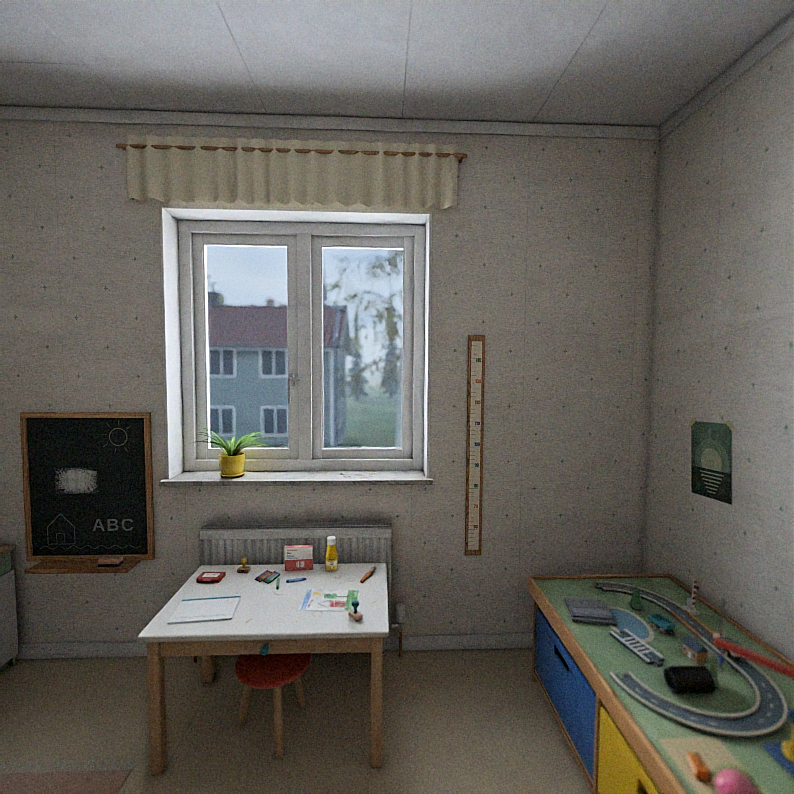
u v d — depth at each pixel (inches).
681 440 74.99
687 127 73.83
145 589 81.86
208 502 81.39
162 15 55.66
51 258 77.53
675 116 76.09
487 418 82.75
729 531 64.62
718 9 54.14
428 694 73.18
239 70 65.97
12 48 61.68
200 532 78.11
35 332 78.17
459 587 84.53
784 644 55.78
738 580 62.97
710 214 68.60
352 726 66.59
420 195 77.14
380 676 58.86
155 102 74.19
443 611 84.68
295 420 88.23
